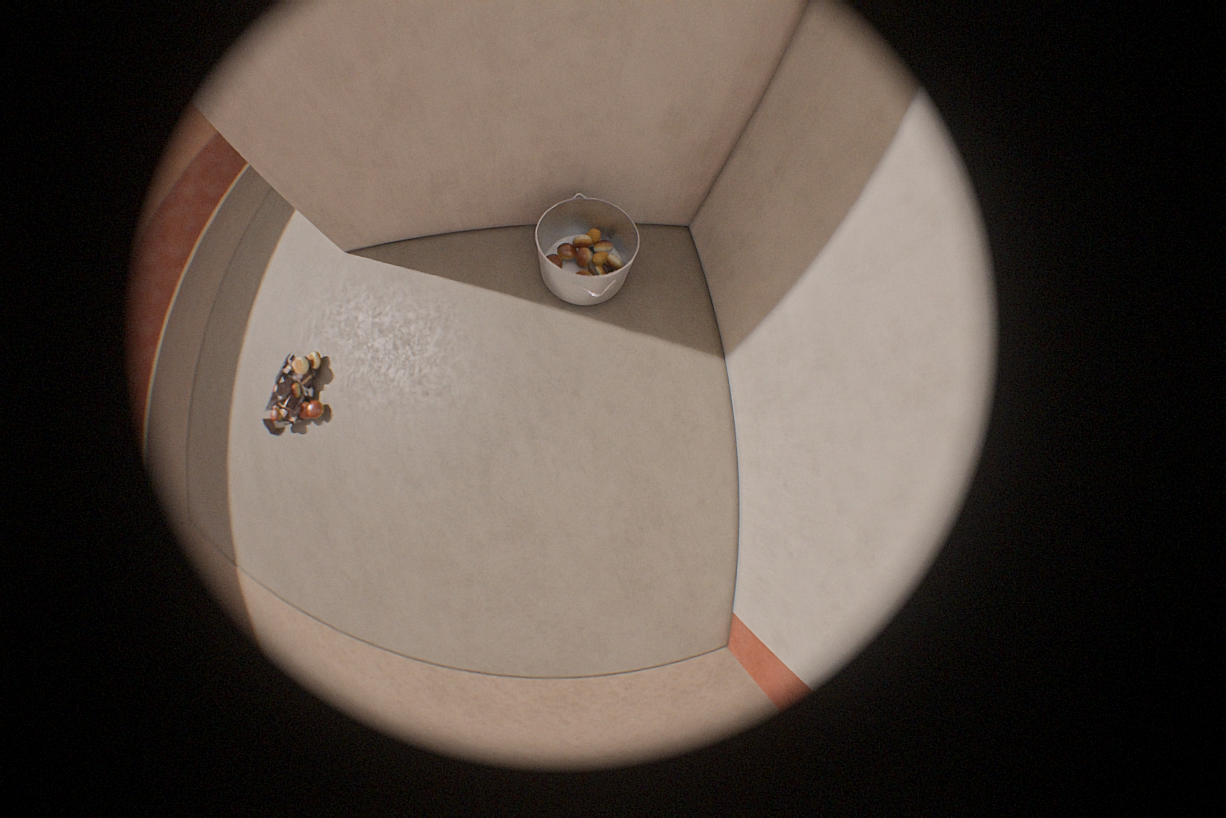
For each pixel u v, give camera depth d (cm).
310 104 44.0
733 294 94.6
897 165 20.9
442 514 83.7
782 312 67.5
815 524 43.2
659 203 111.7
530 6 35.5
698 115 65.8
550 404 98.9
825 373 50.2
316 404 90.5
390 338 107.8
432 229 121.1
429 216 111.6
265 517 72.0
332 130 56.5
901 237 25.0
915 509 16.7
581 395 99.9
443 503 85.3
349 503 82.0
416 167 83.2
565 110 68.3
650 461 91.1
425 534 80.3
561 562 78.1
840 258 43.0
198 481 68.2
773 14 25.8
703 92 57.1
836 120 31.5
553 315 110.8
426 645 59.5
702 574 73.1
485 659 59.1
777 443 67.1
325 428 92.8
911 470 20.7
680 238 125.0
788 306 64.6
